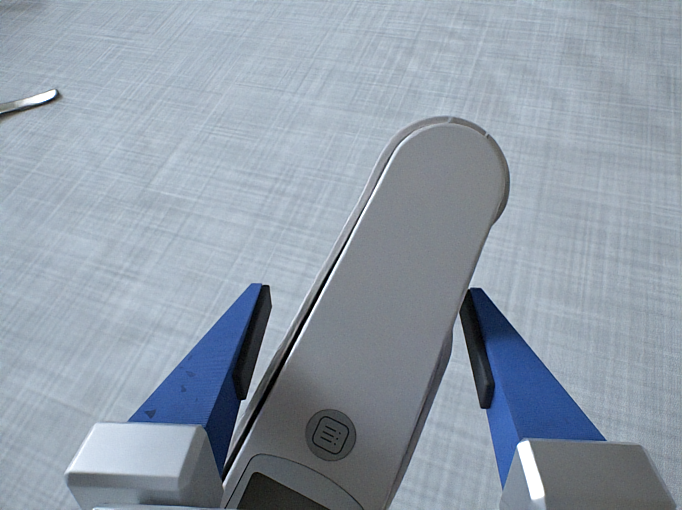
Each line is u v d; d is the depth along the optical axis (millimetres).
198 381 94
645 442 193
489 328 107
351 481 105
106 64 392
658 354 212
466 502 189
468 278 102
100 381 236
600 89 309
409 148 104
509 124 301
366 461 104
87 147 336
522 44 344
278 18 400
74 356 245
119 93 367
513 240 254
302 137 316
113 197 306
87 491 75
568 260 243
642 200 258
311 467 106
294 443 107
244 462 108
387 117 318
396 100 326
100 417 226
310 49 371
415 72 340
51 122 357
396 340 104
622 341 217
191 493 76
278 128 324
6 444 224
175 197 299
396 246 104
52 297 268
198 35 400
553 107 305
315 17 395
